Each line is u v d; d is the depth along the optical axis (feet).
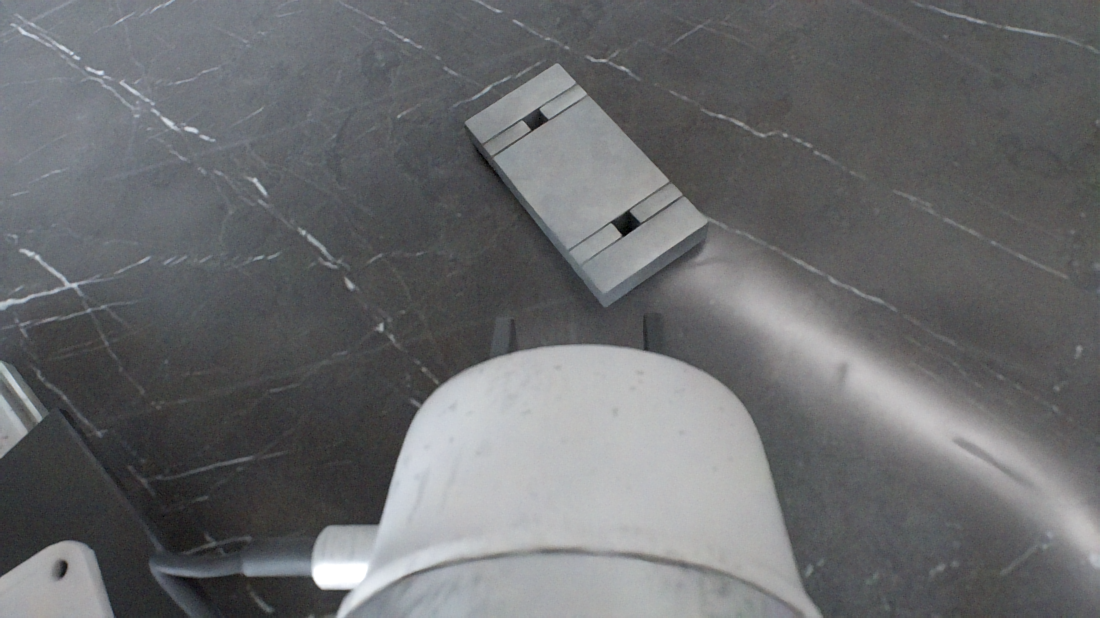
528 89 0.823
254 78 0.950
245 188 0.875
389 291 0.786
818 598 0.602
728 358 0.699
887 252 0.720
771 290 0.721
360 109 0.900
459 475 0.359
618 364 0.409
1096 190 0.714
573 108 0.802
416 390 0.733
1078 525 0.597
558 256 0.773
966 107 0.775
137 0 1.051
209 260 0.839
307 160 0.879
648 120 0.829
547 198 0.758
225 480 0.723
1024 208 0.718
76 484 0.652
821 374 0.679
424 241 0.806
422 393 0.731
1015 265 0.695
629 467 0.344
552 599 0.246
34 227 0.899
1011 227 0.712
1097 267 0.683
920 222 0.728
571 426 0.366
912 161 0.758
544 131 0.795
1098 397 0.635
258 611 0.665
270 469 0.721
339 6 0.983
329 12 0.981
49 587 0.599
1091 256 0.688
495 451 0.363
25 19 1.070
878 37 0.830
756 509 0.354
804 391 0.675
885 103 0.792
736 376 0.690
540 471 0.344
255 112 0.925
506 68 0.893
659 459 0.351
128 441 0.757
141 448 0.752
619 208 0.741
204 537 0.702
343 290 0.795
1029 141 0.747
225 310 0.807
